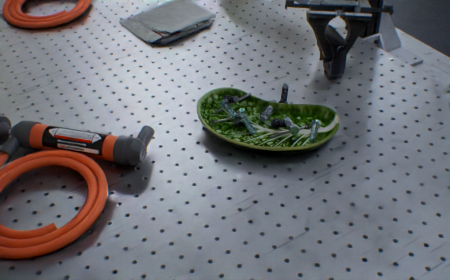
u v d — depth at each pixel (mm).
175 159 798
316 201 720
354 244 662
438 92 900
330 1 874
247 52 1025
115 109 901
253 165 780
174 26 1080
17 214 725
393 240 667
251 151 804
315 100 897
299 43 1043
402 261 640
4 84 975
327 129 821
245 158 793
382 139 816
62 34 1112
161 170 781
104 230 697
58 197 747
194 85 946
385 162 774
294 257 651
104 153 775
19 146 810
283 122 796
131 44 1068
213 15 1119
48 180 774
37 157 781
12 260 665
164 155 806
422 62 1436
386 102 884
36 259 665
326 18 887
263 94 917
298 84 935
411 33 2511
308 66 978
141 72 987
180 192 744
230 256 656
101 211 707
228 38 1070
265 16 1136
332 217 697
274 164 780
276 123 818
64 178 776
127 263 654
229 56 1017
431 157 778
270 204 720
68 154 778
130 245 676
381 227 683
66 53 1051
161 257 659
